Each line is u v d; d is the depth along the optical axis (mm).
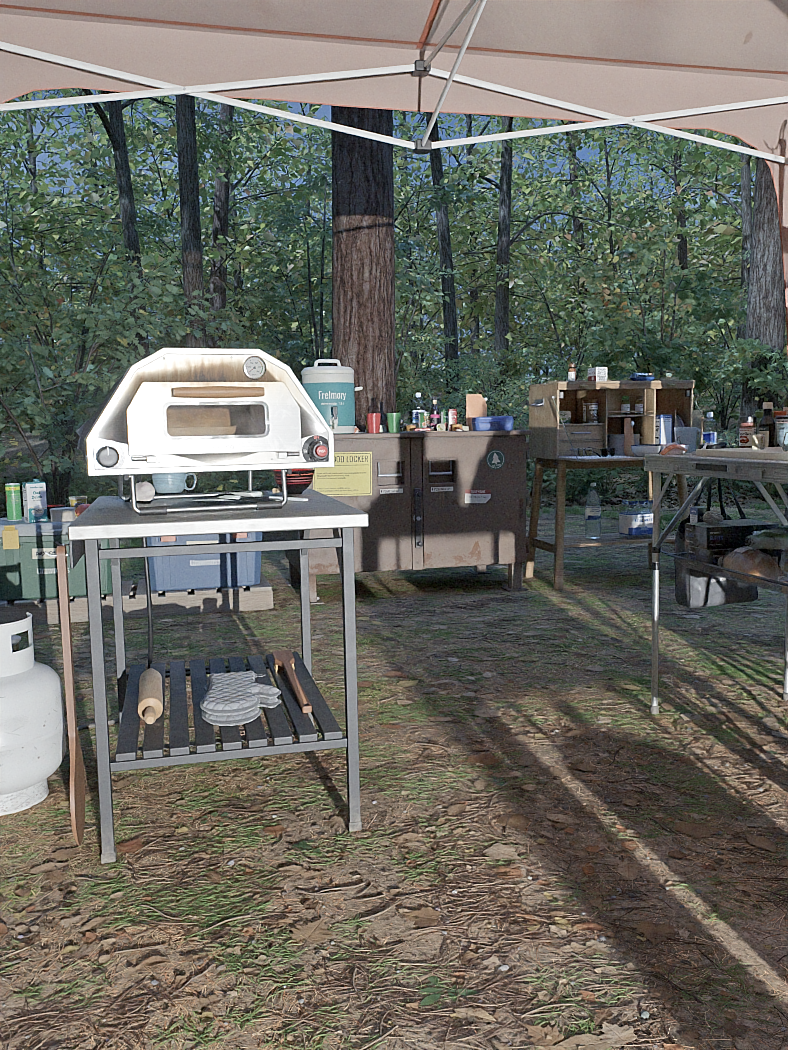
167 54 2782
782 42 3090
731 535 2638
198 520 1872
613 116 3111
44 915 1725
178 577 4458
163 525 1853
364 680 3250
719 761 2428
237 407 2455
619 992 1462
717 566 2512
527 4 2784
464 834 2023
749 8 2917
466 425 5083
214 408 2434
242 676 2274
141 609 4395
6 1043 1373
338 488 4596
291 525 1916
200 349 1918
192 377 1920
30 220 30526
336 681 3242
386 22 2810
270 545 1945
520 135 3025
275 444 1974
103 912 1733
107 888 1822
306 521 1923
